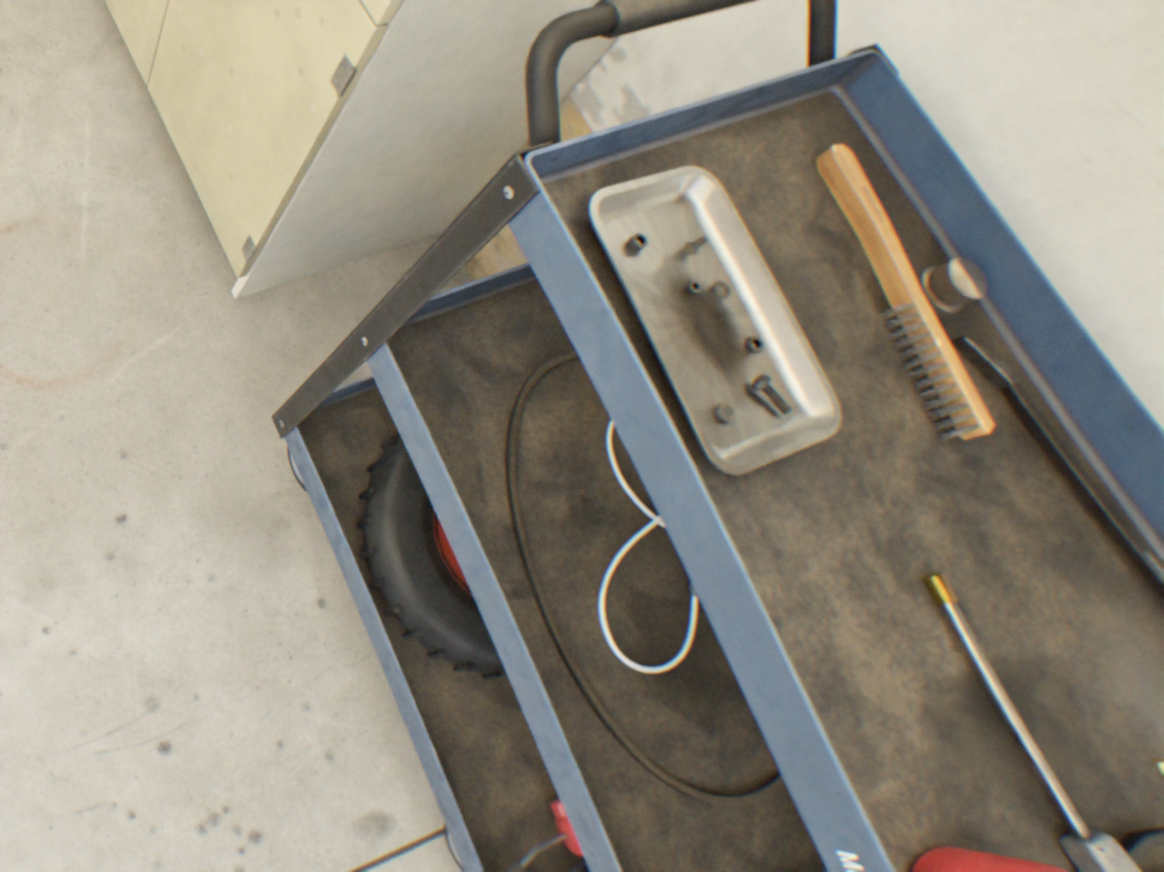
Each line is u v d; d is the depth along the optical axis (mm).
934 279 722
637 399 645
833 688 602
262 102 1215
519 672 893
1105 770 583
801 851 849
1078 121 667
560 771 859
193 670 1351
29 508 1433
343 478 1321
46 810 1273
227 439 1483
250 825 1271
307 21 1044
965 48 732
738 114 786
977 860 524
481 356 1047
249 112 1262
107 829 1265
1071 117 671
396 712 1333
